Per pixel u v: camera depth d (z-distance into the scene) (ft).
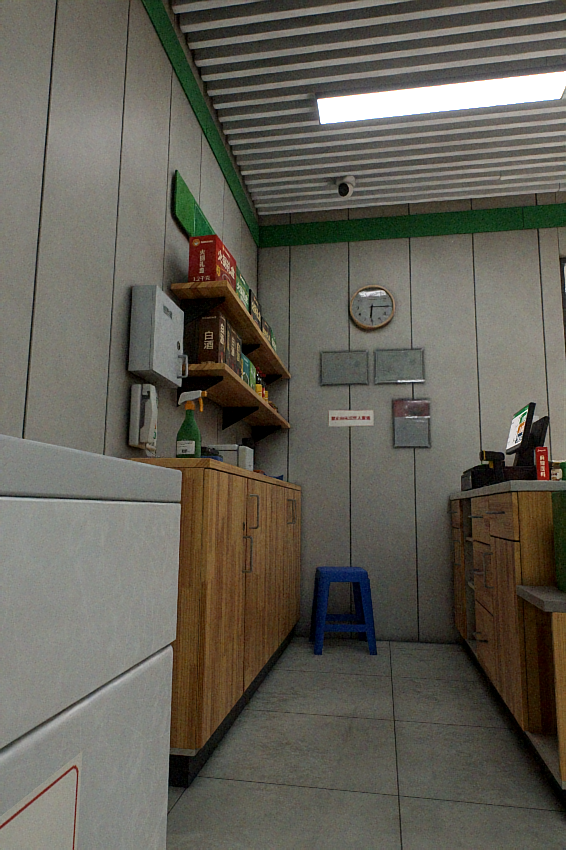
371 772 5.785
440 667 9.720
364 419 12.417
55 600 1.403
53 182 5.002
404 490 12.060
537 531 6.188
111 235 6.076
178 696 5.526
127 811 1.777
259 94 9.626
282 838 4.604
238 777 5.644
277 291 13.206
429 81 9.088
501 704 7.821
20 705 1.263
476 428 11.990
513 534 6.242
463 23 8.117
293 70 9.205
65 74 5.221
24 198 4.587
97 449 5.709
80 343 5.414
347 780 5.608
